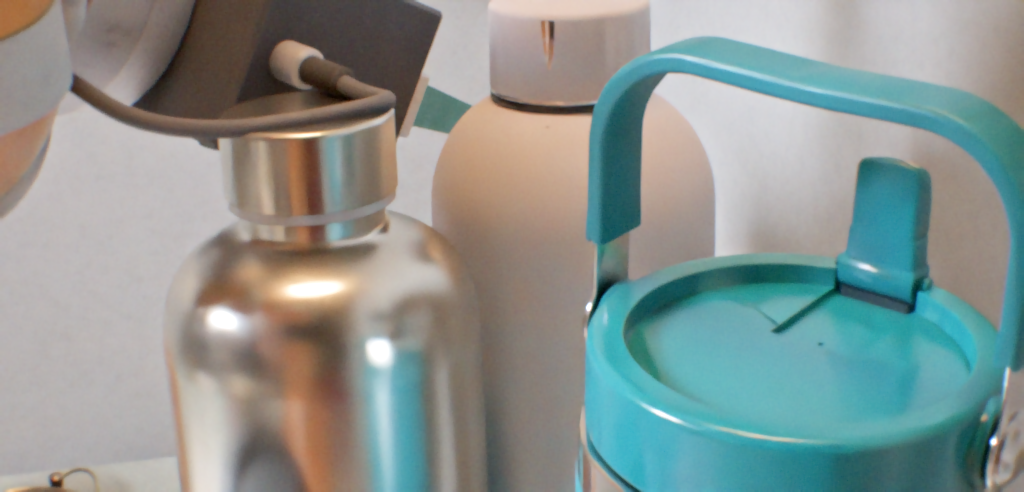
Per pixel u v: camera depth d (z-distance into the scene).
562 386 0.440
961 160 0.478
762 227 0.650
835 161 0.571
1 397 0.799
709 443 0.282
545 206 0.425
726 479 0.283
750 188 0.658
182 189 0.788
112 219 0.784
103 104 0.386
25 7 0.326
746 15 0.640
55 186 0.771
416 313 0.386
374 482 0.389
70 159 0.769
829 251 0.585
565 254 0.427
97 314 0.798
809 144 0.592
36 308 0.789
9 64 0.331
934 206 0.499
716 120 0.689
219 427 0.387
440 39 0.796
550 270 0.429
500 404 0.449
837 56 0.558
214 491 0.396
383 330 0.380
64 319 0.794
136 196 0.783
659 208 0.431
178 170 0.784
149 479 0.785
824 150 0.579
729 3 0.657
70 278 0.788
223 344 0.380
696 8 0.698
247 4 0.420
